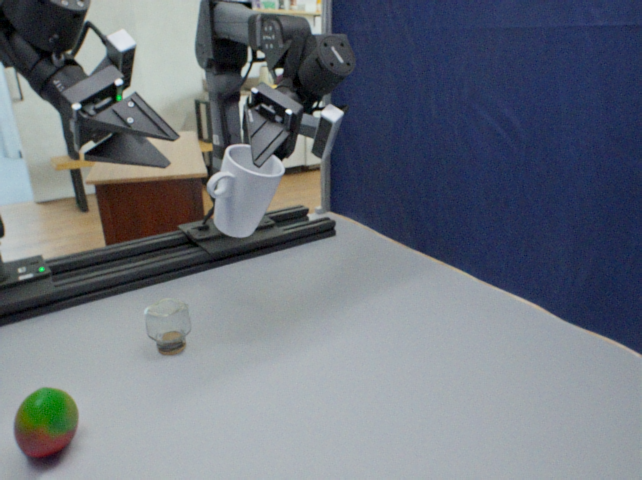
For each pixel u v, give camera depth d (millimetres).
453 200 961
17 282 817
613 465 535
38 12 483
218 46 878
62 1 484
